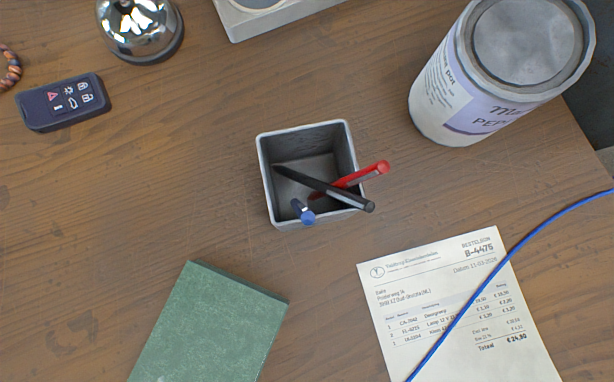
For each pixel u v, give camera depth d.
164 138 0.369
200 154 0.367
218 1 0.395
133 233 0.351
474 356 0.337
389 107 0.381
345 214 0.281
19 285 0.341
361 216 0.359
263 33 0.393
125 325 0.336
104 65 0.382
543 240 0.359
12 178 0.359
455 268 0.351
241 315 0.308
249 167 0.366
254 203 0.359
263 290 0.337
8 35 0.384
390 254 0.353
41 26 0.387
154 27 0.350
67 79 0.364
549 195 0.367
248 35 0.384
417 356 0.336
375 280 0.347
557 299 0.349
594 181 0.371
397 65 0.389
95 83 0.363
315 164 0.365
